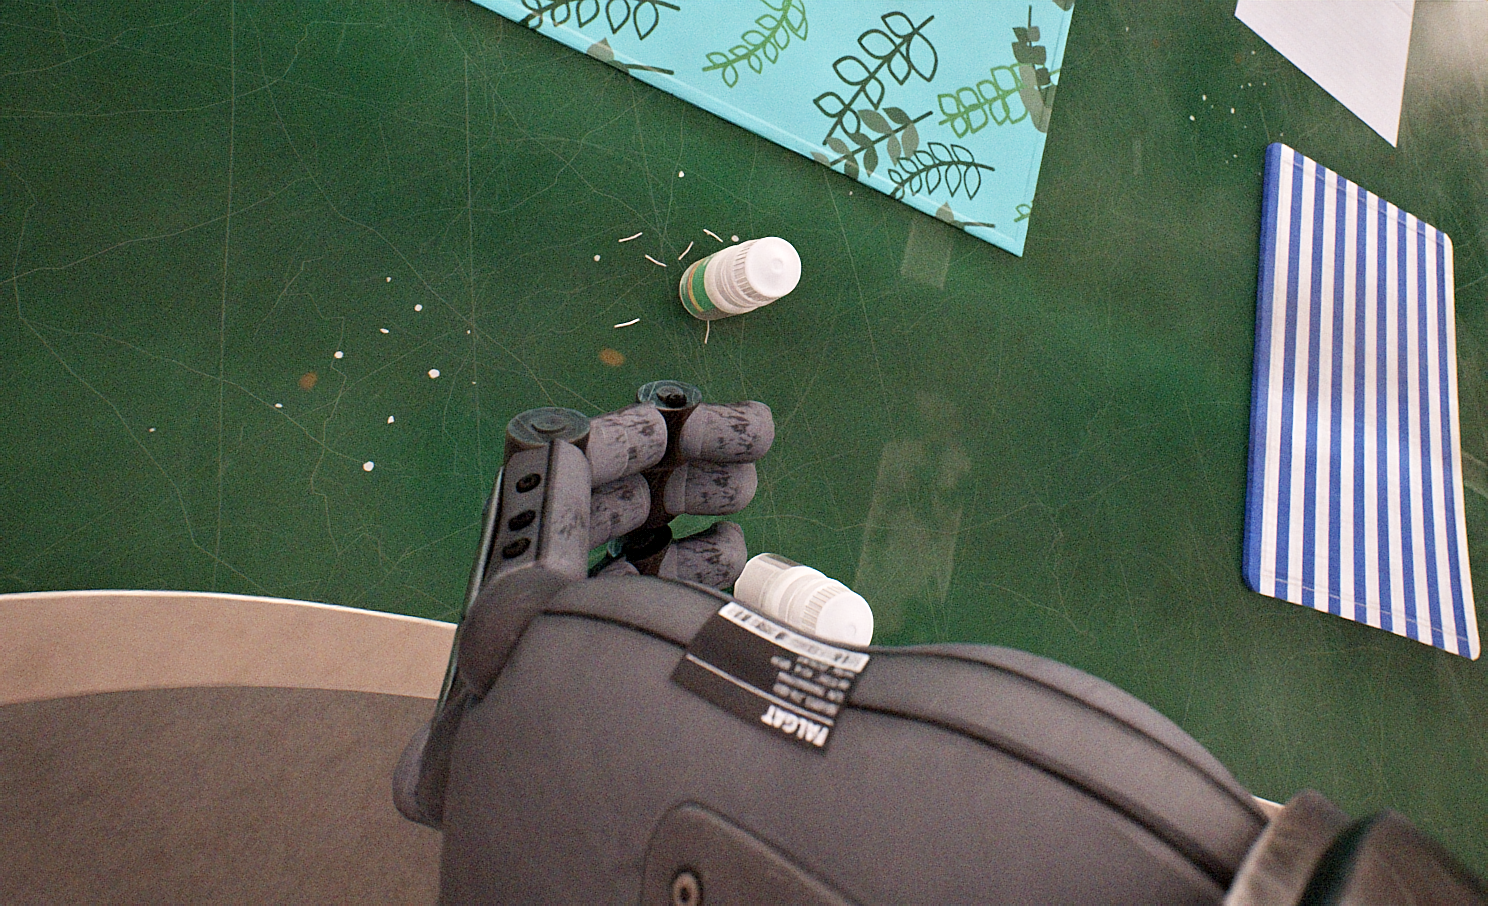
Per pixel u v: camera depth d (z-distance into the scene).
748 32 0.381
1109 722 0.082
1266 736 0.434
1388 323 0.555
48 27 0.271
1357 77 0.608
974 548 0.380
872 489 0.363
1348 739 0.460
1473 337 0.603
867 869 0.076
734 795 0.082
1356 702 0.469
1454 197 0.633
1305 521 0.477
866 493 0.361
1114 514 0.421
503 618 0.099
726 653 0.090
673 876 0.081
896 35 0.421
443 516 0.287
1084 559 0.406
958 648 0.090
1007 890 0.073
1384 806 0.459
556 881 0.087
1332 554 0.481
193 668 0.254
